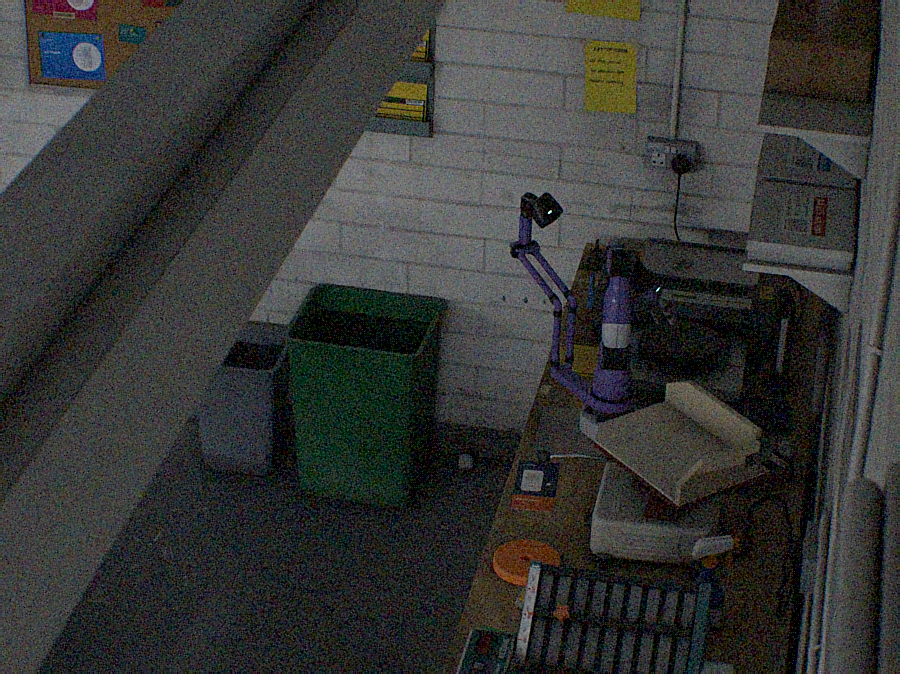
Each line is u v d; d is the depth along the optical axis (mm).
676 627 3725
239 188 1609
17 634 1162
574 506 4666
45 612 1194
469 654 3685
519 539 4505
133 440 1346
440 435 6405
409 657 5518
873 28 4554
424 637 5598
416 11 2091
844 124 4383
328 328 6252
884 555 1451
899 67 3288
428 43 5765
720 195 5816
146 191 1524
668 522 4415
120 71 1675
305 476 6159
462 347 6233
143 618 5628
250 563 5878
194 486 6221
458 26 5726
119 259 1477
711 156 5764
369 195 6044
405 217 6056
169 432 1388
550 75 5743
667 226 5900
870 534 1480
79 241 1399
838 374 4858
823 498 4804
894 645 1347
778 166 4882
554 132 5826
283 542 5976
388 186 6017
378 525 6070
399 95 5852
